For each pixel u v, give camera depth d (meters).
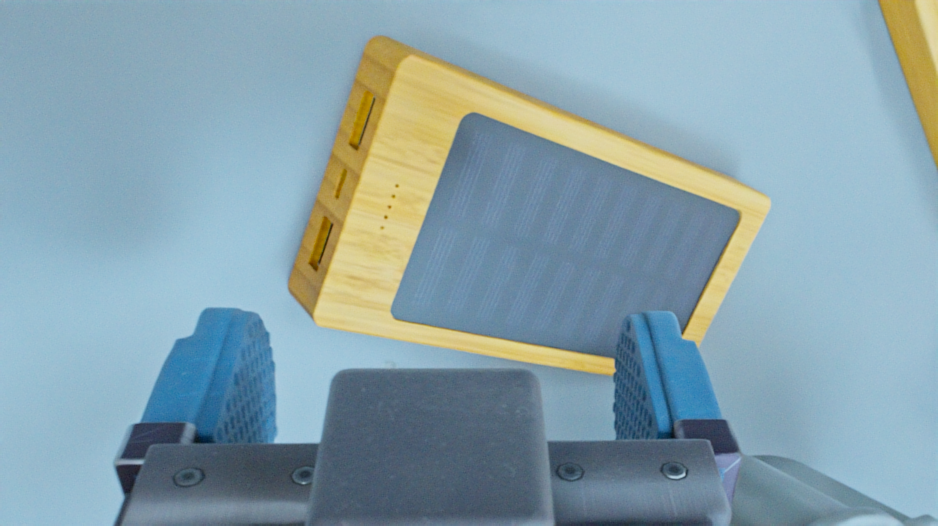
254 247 0.262
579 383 0.358
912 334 0.463
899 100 0.371
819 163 0.366
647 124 0.312
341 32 0.246
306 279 0.264
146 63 0.226
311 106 0.251
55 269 0.239
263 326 0.216
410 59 0.238
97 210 0.237
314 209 0.264
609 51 0.290
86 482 0.273
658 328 0.211
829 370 0.442
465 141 0.258
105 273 0.245
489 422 0.139
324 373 0.295
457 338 0.291
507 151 0.267
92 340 0.253
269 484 0.157
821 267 0.399
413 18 0.254
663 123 0.315
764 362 0.412
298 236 0.267
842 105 0.356
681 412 0.188
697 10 0.300
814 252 0.392
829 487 0.381
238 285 0.265
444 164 0.259
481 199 0.270
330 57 0.247
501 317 0.296
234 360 0.194
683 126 0.321
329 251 0.256
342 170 0.254
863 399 0.471
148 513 0.151
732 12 0.308
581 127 0.275
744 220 0.331
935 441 0.533
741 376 0.409
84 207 0.235
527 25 0.272
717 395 0.407
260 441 0.215
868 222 0.400
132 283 0.250
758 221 0.335
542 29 0.275
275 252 0.266
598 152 0.283
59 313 0.245
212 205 0.251
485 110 0.256
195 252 0.255
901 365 0.473
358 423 0.137
